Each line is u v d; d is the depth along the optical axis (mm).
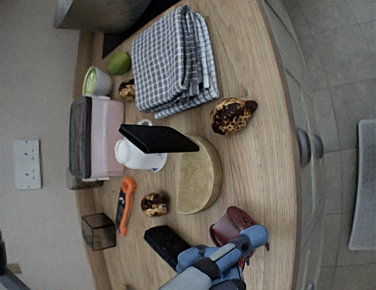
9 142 490
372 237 599
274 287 262
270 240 280
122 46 565
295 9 1022
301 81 655
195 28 332
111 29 518
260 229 138
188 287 103
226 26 337
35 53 566
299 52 851
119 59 485
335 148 921
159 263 443
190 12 334
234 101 297
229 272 124
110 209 585
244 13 312
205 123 368
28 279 433
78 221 622
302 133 455
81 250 603
